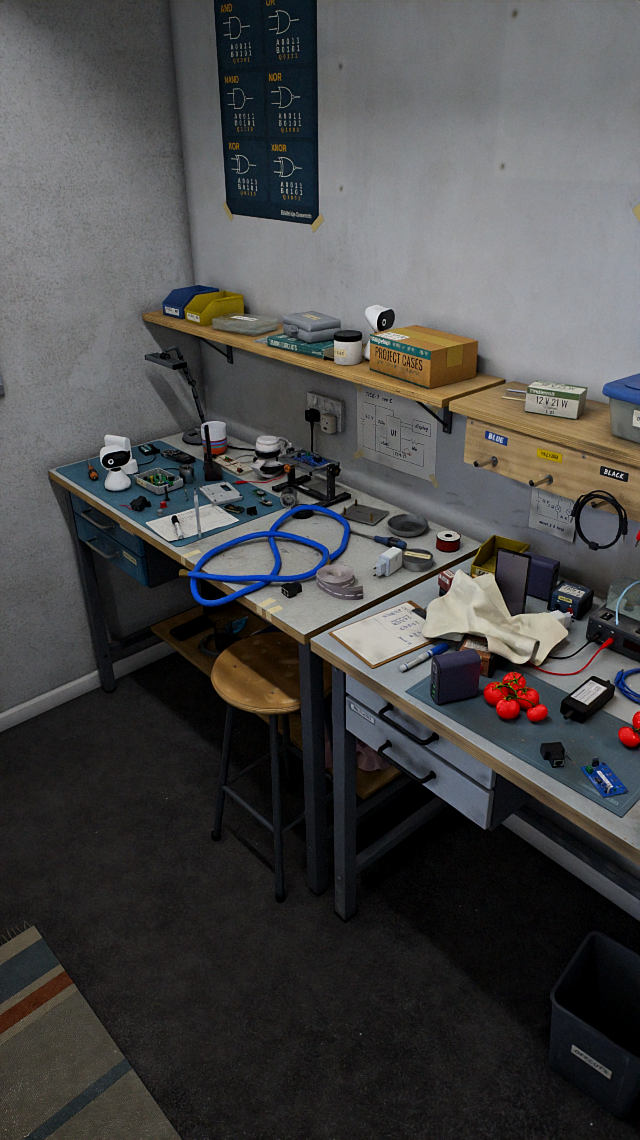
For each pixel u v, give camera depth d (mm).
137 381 2631
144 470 2489
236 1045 1807
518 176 1626
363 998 1898
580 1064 1659
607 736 1381
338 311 2163
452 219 1783
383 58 1778
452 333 1892
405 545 1986
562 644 1628
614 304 1564
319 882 2121
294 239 2199
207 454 2374
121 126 2301
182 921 2091
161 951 2016
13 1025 1854
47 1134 1652
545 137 1555
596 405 1639
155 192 2438
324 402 2313
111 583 2856
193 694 2921
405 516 2129
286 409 2490
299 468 2201
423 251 1875
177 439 2733
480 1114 1672
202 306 2436
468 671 1439
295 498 2216
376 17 1755
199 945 2029
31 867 2254
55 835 2354
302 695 1832
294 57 1974
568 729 1399
